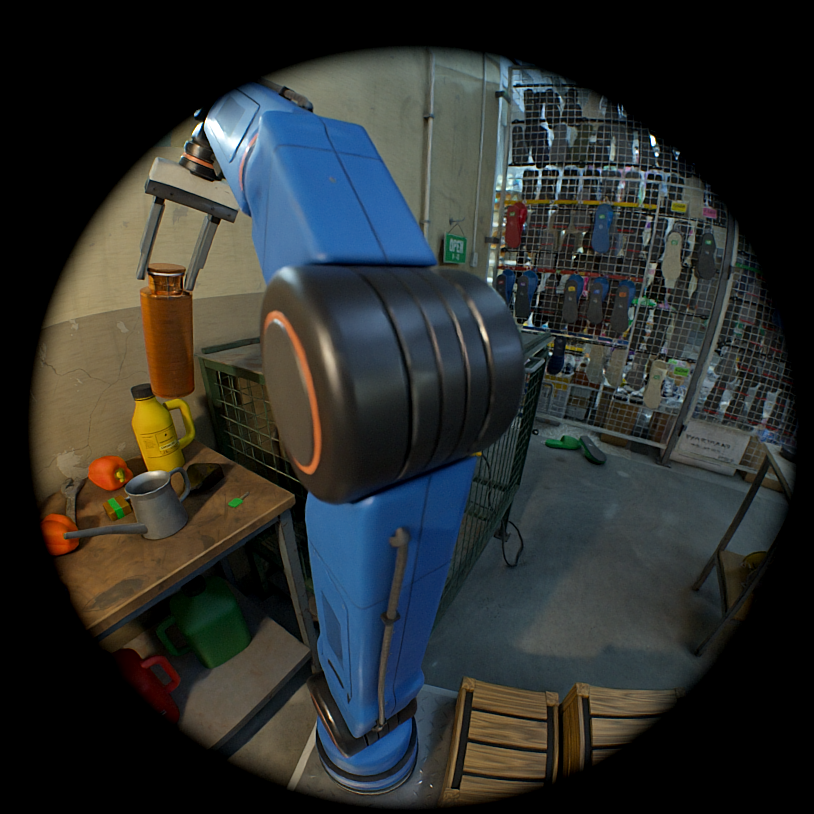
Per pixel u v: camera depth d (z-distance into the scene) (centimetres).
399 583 20.2
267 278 21.7
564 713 65.8
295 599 83.2
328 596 27.2
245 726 86.8
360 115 112.7
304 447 15.2
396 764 52.5
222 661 85.0
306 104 19.9
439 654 113.4
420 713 74.1
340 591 23.6
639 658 108.9
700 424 222.6
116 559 50.8
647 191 191.8
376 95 115.1
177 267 47.8
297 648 92.9
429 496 18.9
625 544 163.2
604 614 127.2
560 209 215.2
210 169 38.3
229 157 23.5
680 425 221.3
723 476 221.7
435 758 64.8
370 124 118.2
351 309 12.4
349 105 106.9
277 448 108.7
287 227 16.7
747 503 112.1
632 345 229.5
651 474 223.6
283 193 16.2
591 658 110.7
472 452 19.3
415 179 151.6
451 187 180.1
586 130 187.5
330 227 15.4
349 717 35.7
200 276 85.8
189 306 50.6
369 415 12.4
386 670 29.7
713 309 186.7
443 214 180.9
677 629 118.0
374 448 13.1
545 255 232.8
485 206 223.0
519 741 58.7
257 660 88.4
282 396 15.9
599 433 280.7
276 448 108.4
